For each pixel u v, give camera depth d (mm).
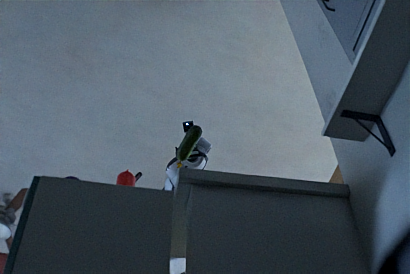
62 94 2796
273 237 980
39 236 827
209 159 3270
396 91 928
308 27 1592
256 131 3056
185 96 2821
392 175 307
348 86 938
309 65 1547
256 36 2487
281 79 2719
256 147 3176
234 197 1053
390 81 925
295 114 2938
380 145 981
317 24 1495
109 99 2834
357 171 1087
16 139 3104
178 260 1867
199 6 2344
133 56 2587
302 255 954
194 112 2924
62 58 2584
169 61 2618
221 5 2339
